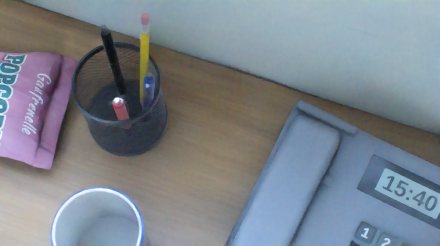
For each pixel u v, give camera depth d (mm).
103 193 730
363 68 765
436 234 740
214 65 866
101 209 778
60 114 833
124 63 812
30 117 815
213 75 862
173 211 813
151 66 787
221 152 833
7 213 814
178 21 811
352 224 752
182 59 869
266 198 727
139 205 815
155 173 826
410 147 832
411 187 746
